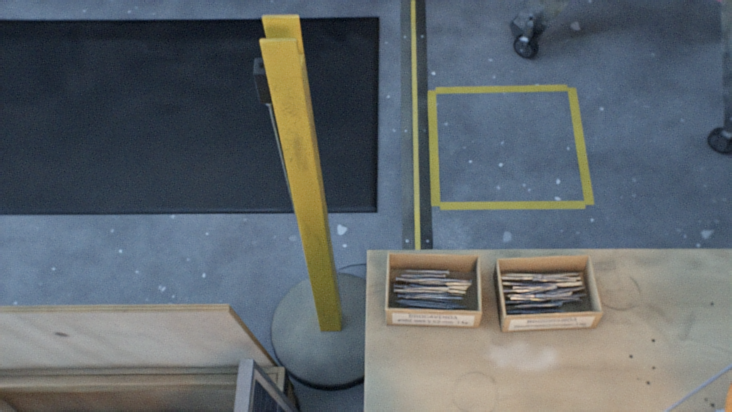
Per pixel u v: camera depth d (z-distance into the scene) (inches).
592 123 88.90
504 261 44.40
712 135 84.76
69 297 80.23
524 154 87.09
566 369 42.80
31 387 63.21
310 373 73.34
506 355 43.35
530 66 93.74
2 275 81.91
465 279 45.76
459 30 97.32
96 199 86.25
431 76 93.64
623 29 96.08
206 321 48.33
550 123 89.18
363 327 74.99
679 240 80.64
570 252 46.54
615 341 43.53
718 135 84.26
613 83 91.78
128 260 82.19
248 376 52.61
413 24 97.63
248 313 78.38
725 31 77.32
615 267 45.90
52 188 87.26
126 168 88.29
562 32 96.33
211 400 67.93
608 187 84.35
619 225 81.85
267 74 45.43
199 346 55.43
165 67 96.01
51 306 46.64
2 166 89.11
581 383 42.37
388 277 43.97
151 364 61.98
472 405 41.97
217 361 60.73
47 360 60.34
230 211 84.70
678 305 44.50
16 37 99.49
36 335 52.13
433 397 42.28
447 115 90.45
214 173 87.43
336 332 74.53
